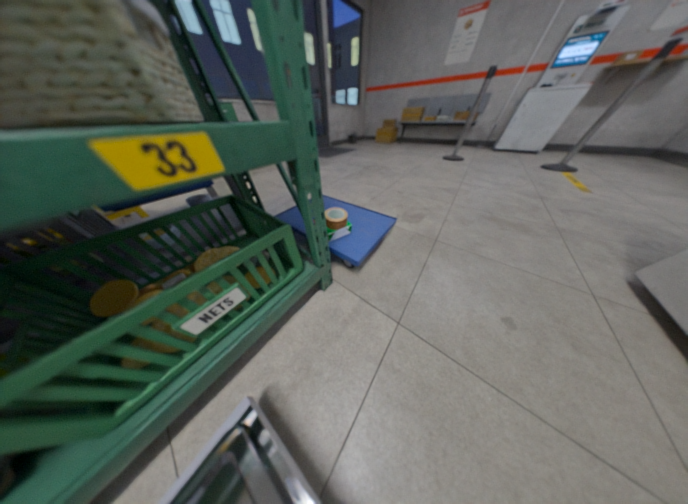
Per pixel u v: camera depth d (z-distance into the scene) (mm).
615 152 2284
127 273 487
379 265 731
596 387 394
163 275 473
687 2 1609
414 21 2768
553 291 604
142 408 275
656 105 1954
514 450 324
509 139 2517
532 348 461
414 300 590
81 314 346
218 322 332
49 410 276
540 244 816
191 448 336
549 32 2111
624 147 2223
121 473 315
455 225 973
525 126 2352
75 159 123
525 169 1849
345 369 435
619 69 1972
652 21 1740
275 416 369
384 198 1313
